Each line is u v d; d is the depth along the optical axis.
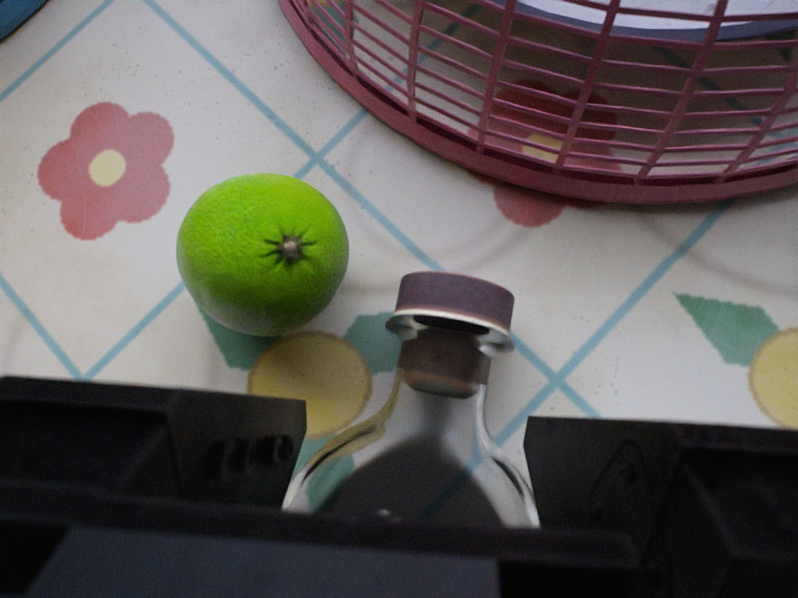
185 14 0.225
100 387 0.072
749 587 0.058
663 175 0.178
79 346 0.201
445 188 0.200
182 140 0.214
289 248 0.143
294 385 0.191
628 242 0.190
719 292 0.184
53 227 0.212
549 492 0.129
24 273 0.209
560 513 0.119
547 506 0.130
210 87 0.217
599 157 0.173
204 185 0.209
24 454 0.064
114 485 0.060
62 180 0.216
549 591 0.052
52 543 0.053
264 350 0.195
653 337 0.183
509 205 0.196
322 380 0.190
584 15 0.173
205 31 0.222
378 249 0.198
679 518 0.068
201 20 0.224
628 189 0.185
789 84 0.140
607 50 0.205
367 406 0.187
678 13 0.129
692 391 0.178
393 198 0.201
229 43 0.220
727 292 0.184
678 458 0.069
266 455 0.116
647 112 0.151
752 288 0.183
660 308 0.184
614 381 0.181
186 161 0.212
